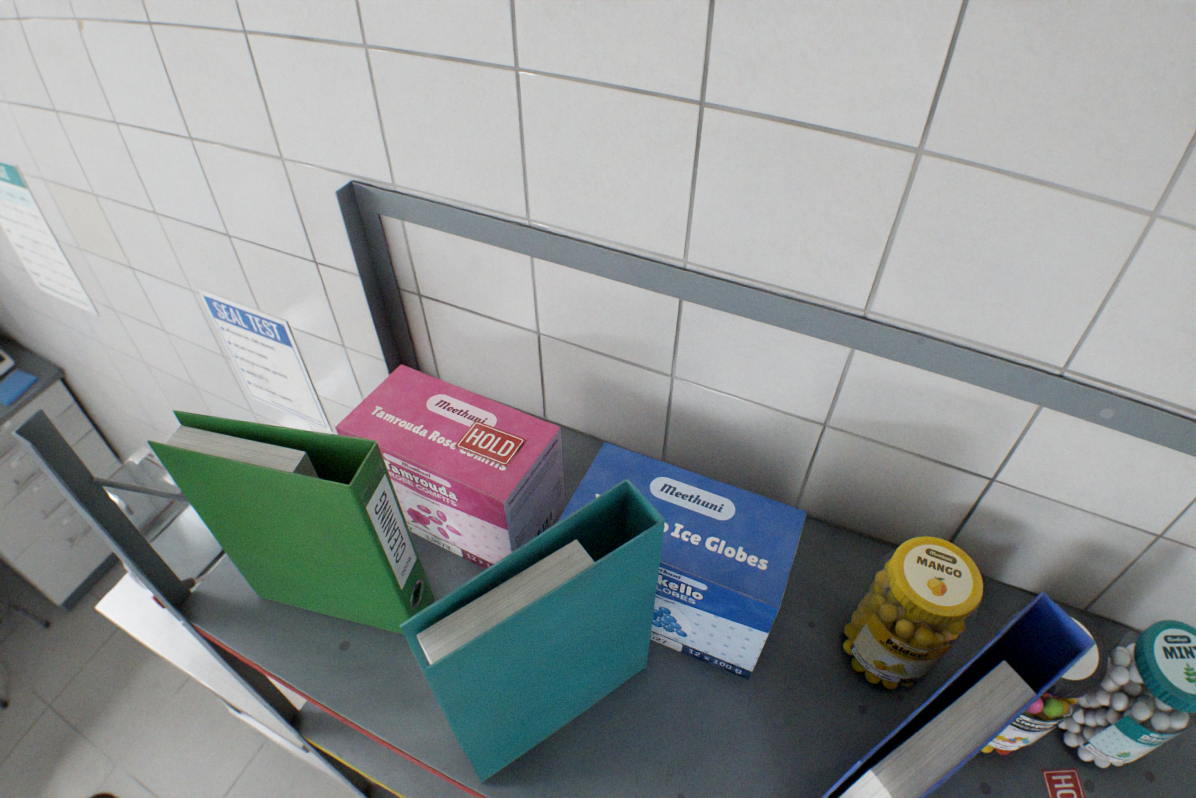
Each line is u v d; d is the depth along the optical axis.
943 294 0.637
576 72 0.646
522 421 0.801
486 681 0.535
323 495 0.595
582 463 0.982
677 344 0.828
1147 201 0.501
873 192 0.602
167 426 1.871
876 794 0.436
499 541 0.785
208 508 0.672
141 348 1.580
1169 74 0.437
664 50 0.596
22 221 1.426
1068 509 0.735
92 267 1.412
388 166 0.834
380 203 0.872
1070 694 0.581
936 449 0.763
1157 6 0.412
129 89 0.947
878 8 0.501
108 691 2.157
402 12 0.678
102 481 0.654
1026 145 0.518
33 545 2.095
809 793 0.678
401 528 0.692
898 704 0.744
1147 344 0.575
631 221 0.735
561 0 0.603
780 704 0.745
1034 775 0.683
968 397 0.699
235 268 1.146
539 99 0.683
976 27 0.479
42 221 1.374
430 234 0.883
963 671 0.470
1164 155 0.473
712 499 0.726
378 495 0.629
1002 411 0.692
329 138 0.844
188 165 1.009
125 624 1.418
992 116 0.516
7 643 2.242
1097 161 0.500
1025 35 0.467
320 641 0.784
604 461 0.760
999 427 0.706
